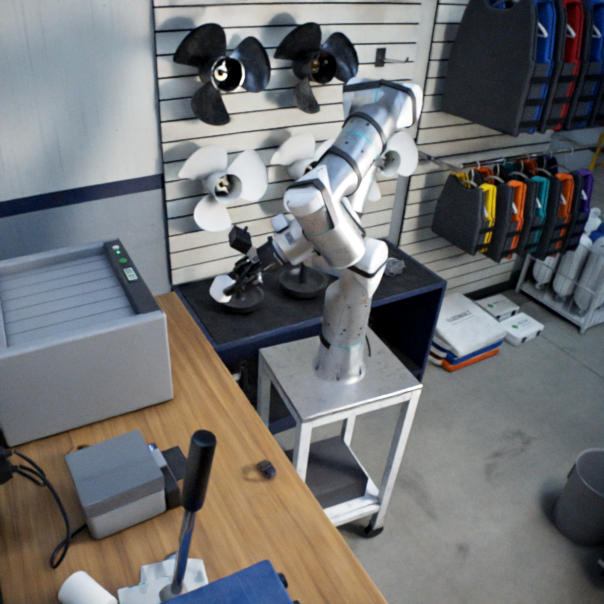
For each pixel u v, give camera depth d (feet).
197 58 5.607
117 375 3.749
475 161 7.243
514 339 9.367
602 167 18.086
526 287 10.706
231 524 3.225
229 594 2.191
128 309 3.884
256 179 6.588
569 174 7.717
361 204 4.357
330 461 6.011
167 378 3.964
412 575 5.900
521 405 8.181
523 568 5.915
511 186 7.263
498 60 6.235
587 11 6.033
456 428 7.802
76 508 3.304
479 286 10.380
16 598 2.800
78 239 6.411
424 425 7.865
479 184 7.735
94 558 3.019
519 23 5.837
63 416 3.733
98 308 3.894
